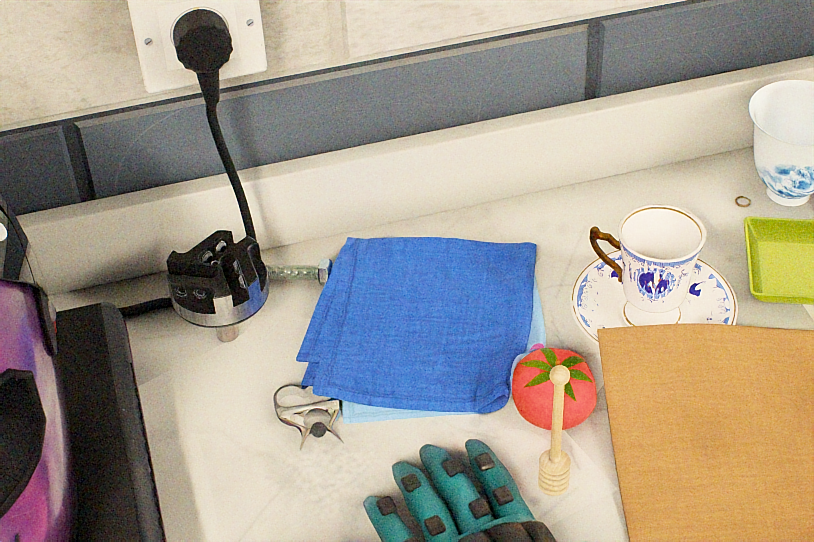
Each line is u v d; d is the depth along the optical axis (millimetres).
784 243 1054
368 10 984
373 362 975
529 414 916
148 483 843
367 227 1092
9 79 941
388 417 946
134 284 1055
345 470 917
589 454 920
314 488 907
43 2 910
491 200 1108
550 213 1098
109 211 1012
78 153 1001
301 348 993
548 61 1059
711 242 1066
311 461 924
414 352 980
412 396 954
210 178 1034
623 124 1093
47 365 725
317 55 999
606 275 1023
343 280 1034
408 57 1025
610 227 1083
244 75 993
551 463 881
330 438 938
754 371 946
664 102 1089
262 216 1054
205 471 921
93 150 999
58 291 1048
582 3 1032
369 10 985
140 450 860
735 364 947
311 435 940
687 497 885
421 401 951
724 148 1142
